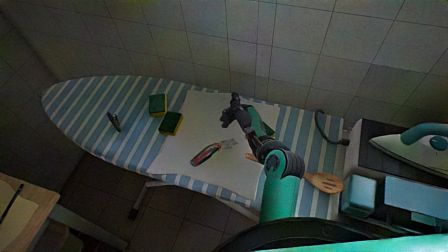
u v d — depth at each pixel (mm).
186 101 1018
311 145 891
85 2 1010
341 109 1033
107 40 1149
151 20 977
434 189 689
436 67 773
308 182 827
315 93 1009
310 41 836
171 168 878
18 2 1135
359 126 820
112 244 1440
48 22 1179
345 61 854
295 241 150
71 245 1300
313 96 1025
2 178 989
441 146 681
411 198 681
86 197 1780
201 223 1647
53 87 1100
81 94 1071
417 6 661
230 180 846
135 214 1671
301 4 750
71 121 1005
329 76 923
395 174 725
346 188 763
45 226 989
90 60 1315
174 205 1715
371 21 726
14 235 878
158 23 978
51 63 1460
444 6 642
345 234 151
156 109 979
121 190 1790
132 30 1051
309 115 952
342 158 899
